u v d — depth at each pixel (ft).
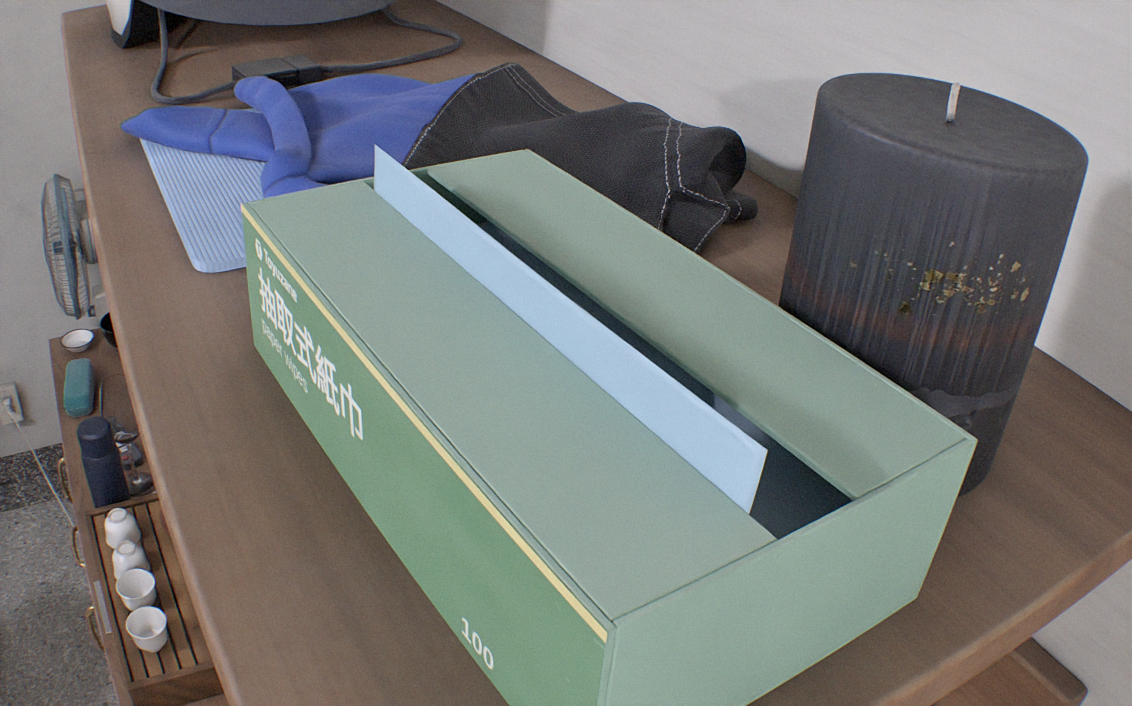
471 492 0.598
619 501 0.587
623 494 0.593
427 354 0.710
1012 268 0.730
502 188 0.983
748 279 1.211
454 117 1.411
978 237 0.714
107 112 1.614
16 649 7.036
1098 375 1.060
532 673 0.592
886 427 0.672
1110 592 1.082
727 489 0.598
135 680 4.086
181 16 2.258
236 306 1.064
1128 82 0.938
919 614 0.735
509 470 0.605
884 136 0.718
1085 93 0.994
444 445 0.621
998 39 1.085
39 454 8.913
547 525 0.564
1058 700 1.110
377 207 0.924
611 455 0.625
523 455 0.618
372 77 1.624
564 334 0.718
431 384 0.678
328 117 1.479
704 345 0.750
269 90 1.458
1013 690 1.181
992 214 0.703
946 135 0.756
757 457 0.571
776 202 1.434
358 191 0.953
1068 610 1.148
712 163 1.415
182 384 0.928
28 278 8.062
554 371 0.704
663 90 1.714
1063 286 1.084
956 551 0.801
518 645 0.599
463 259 0.828
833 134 0.765
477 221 1.086
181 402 0.902
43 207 7.415
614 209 0.958
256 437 0.868
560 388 0.686
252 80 1.570
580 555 0.544
